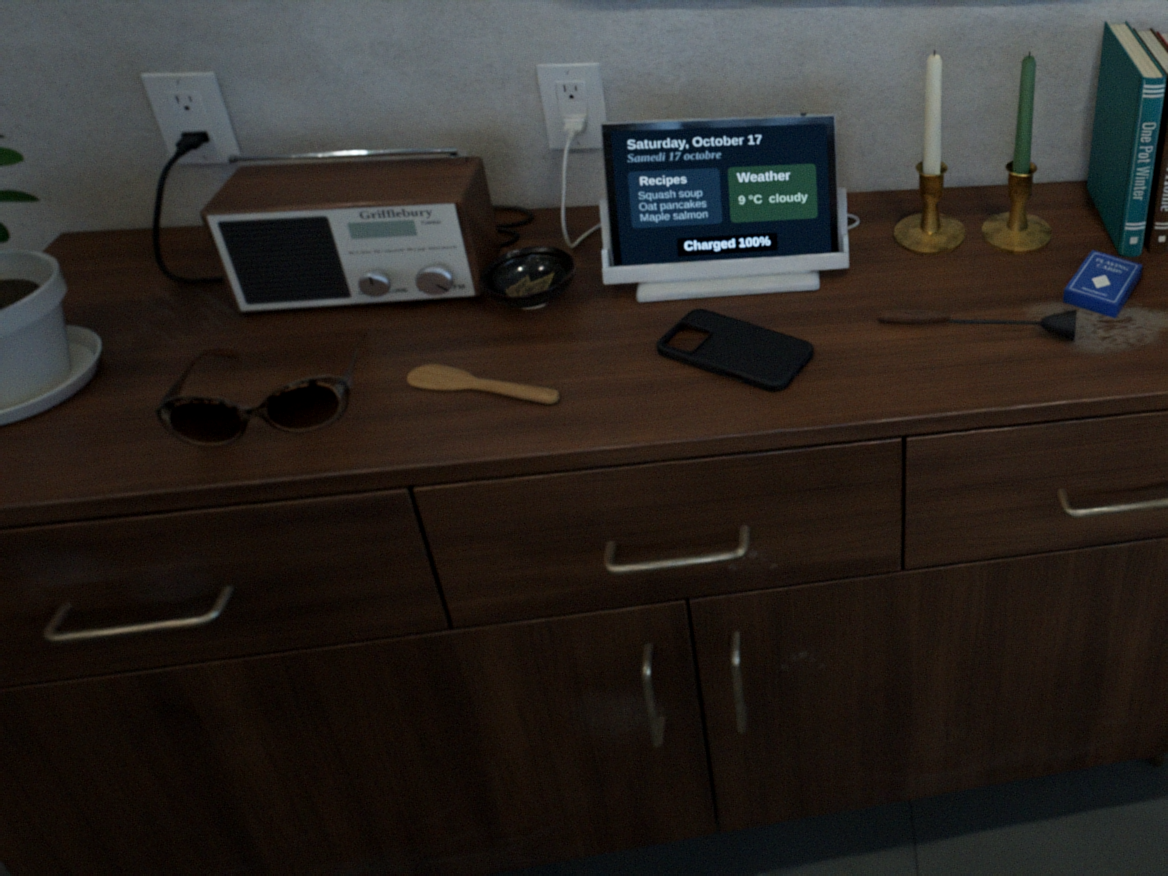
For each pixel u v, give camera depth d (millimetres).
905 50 1345
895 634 1215
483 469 979
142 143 1200
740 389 1078
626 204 1176
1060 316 1171
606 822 1269
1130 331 1205
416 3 1190
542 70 1252
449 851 1233
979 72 1383
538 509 1016
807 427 1039
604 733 1191
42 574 932
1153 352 1176
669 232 1194
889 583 1171
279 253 1090
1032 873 1454
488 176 1308
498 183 1315
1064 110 1438
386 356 1083
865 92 1362
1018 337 1182
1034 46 1381
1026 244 1328
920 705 1289
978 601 1218
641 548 1068
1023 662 1291
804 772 1304
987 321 1179
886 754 1322
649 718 1140
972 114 1411
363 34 1194
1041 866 1462
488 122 1275
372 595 1023
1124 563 1241
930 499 1122
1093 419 1117
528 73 1256
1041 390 1109
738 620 1149
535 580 1058
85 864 1117
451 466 970
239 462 951
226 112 1200
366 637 1047
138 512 923
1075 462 1141
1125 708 1384
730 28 1282
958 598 1208
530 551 1039
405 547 1003
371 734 1114
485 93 1257
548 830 1253
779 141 1198
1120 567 1243
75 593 949
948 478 1112
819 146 1210
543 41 1241
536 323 1144
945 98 1390
